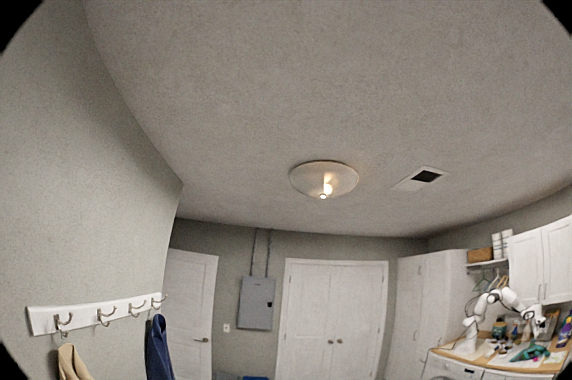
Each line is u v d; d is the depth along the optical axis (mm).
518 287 759
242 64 408
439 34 239
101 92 355
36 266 179
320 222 1898
